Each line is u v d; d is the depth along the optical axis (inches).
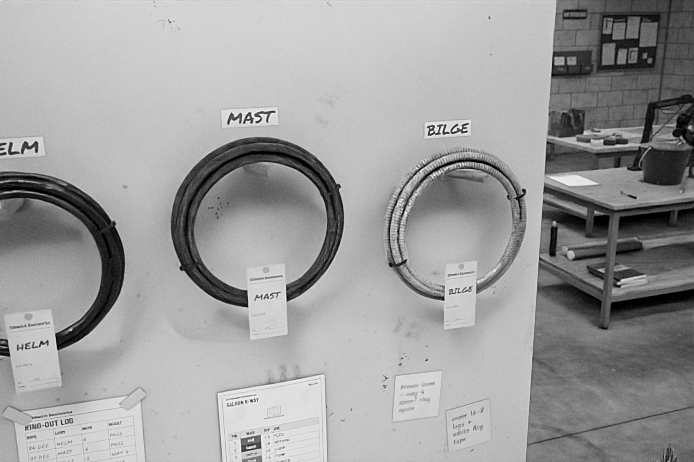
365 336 38.46
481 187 38.38
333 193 33.36
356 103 34.70
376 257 37.38
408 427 41.08
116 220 32.36
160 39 30.91
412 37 34.76
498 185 38.71
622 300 166.60
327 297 37.04
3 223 30.79
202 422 36.56
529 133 38.48
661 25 395.92
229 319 35.53
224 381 36.36
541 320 172.38
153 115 31.66
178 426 36.17
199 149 32.75
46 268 31.90
